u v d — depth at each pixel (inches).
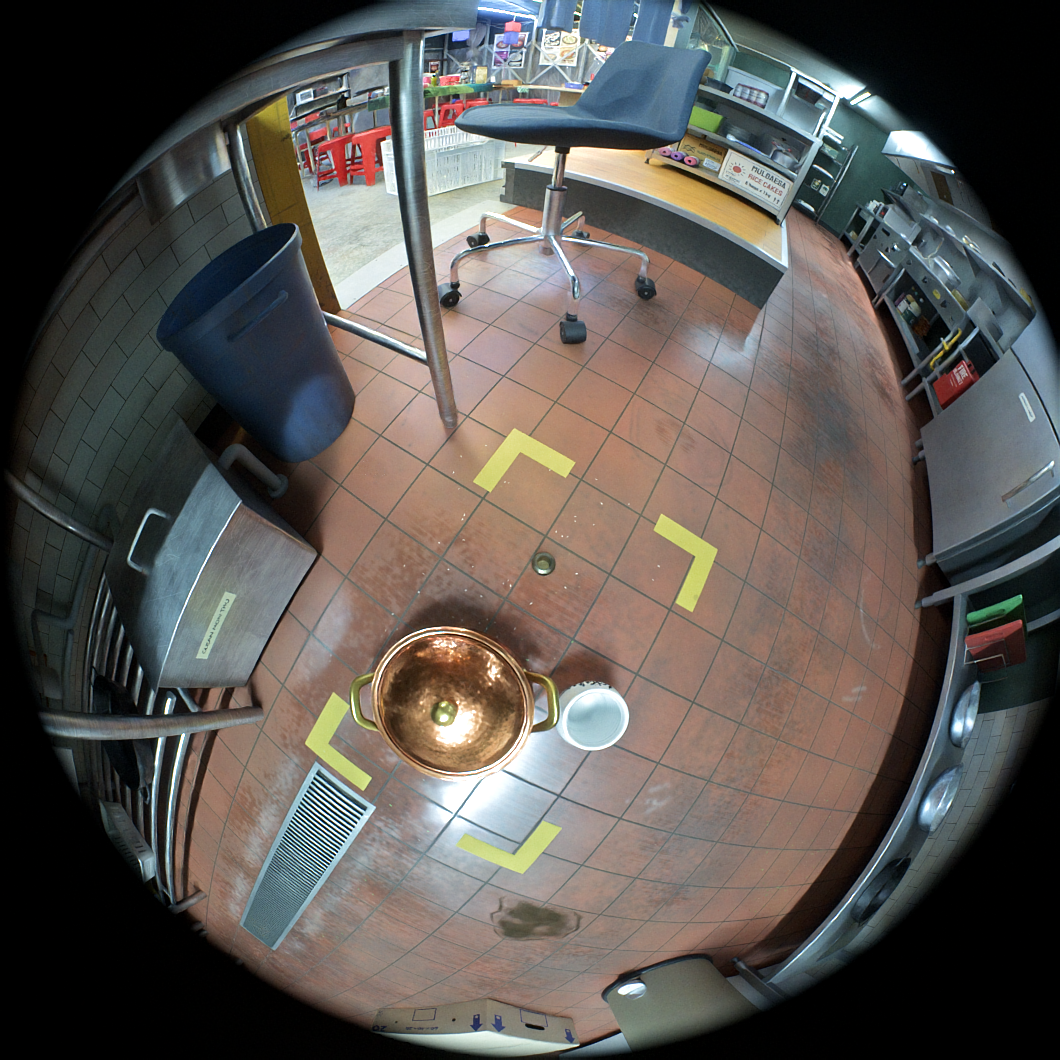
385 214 48.14
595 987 10.78
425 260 15.30
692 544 30.08
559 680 25.48
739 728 24.75
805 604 29.15
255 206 13.74
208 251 14.16
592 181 40.06
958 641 18.77
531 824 21.00
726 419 35.43
